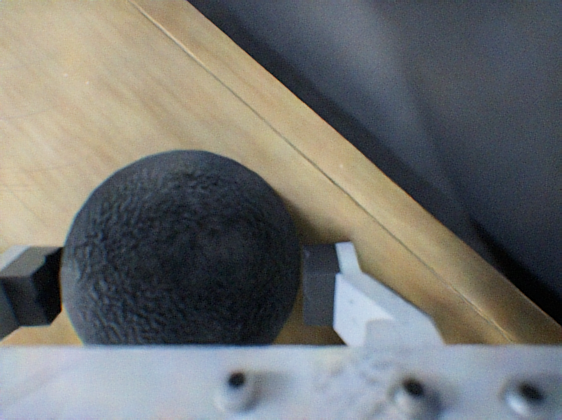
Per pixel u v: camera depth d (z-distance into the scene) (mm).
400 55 118
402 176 191
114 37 159
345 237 145
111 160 151
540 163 110
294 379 53
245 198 95
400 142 164
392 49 119
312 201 147
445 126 130
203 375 54
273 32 171
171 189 91
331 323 98
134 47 158
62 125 153
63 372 55
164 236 85
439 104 123
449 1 90
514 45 86
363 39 126
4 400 51
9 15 161
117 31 159
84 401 50
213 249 86
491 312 140
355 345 90
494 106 106
